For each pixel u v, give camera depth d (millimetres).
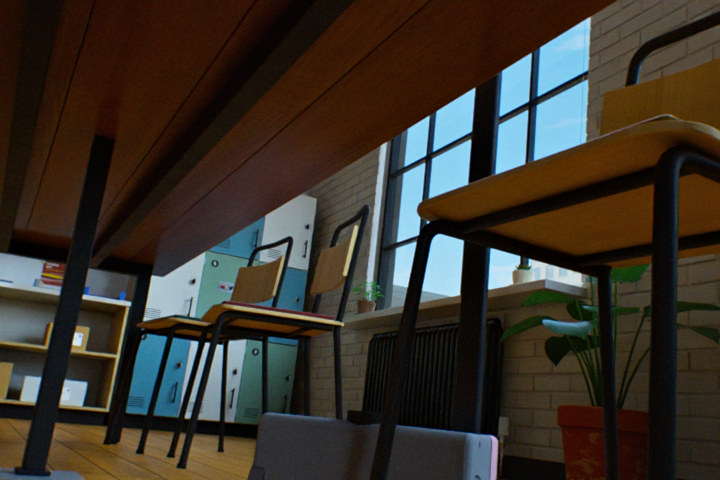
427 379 3756
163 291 4916
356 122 1337
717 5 2681
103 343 5138
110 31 1108
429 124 4647
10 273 4967
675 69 2787
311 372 5281
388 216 4922
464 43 1033
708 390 2374
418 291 938
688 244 944
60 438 2783
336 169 1596
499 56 1058
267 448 1094
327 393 4966
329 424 1073
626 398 2663
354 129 1370
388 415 896
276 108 1315
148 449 2622
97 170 1534
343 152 1491
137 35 1111
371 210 4951
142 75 1243
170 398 4818
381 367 4060
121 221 2116
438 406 3490
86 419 4578
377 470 879
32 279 5025
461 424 1097
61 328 1448
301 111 1316
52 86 1327
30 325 4941
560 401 2957
